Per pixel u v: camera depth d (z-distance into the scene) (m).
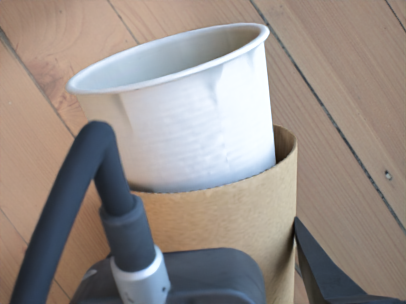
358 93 0.336
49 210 0.114
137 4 0.330
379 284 0.354
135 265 0.137
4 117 0.343
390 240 0.350
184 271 0.157
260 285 0.158
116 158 0.122
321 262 0.267
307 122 0.339
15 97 0.341
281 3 0.328
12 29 0.334
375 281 0.354
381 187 0.344
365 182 0.344
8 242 0.356
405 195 0.345
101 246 0.355
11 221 0.353
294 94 0.337
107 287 0.152
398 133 0.339
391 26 0.329
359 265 0.353
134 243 0.133
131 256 0.135
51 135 0.344
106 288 0.152
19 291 0.110
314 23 0.330
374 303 0.225
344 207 0.347
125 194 0.127
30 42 0.335
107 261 0.168
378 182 0.344
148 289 0.140
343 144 0.341
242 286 0.149
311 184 0.345
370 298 0.233
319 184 0.345
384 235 0.349
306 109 0.338
